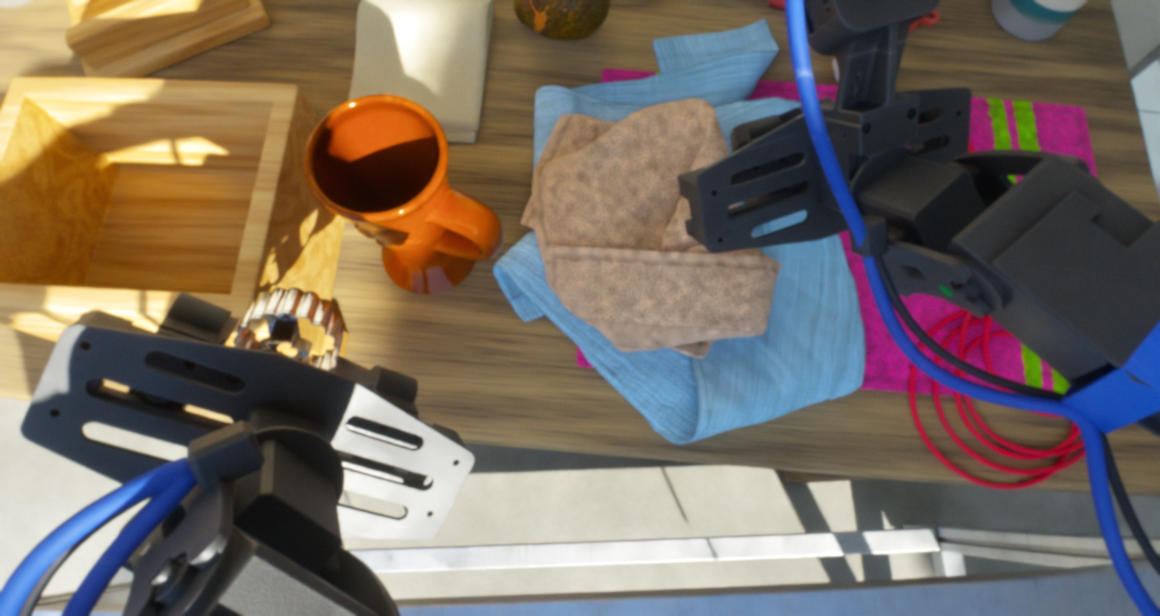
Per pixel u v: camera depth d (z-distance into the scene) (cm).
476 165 53.4
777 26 57.8
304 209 42.3
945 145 31.6
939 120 30.8
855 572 117.7
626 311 45.5
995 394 22.7
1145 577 46.6
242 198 48.9
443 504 26.2
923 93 30.0
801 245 50.4
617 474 123.0
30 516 120.2
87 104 41.3
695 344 47.1
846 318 47.8
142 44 54.4
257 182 38.4
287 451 19.5
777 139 29.0
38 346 48.6
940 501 121.5
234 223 48.3
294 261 41.2
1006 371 47.6
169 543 13.9
